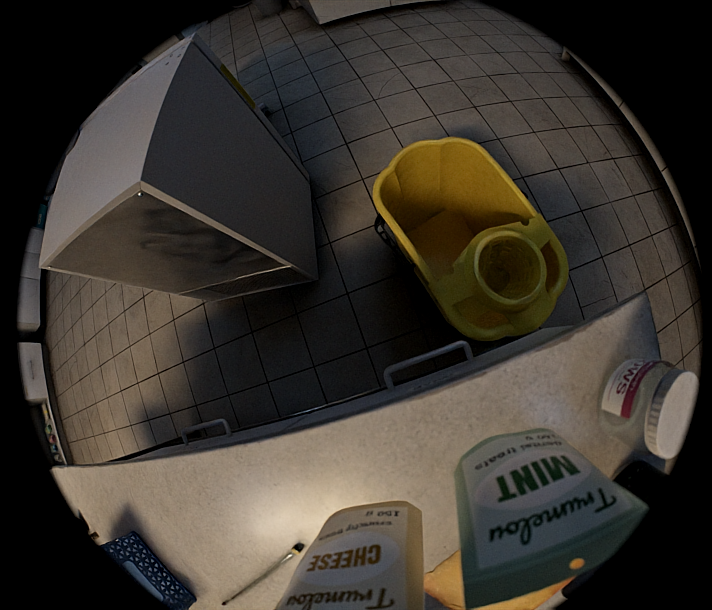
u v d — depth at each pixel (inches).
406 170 29.40
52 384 63.52
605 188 37.13
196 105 16.67
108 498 15.08
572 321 38.21
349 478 11.71
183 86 14.57
